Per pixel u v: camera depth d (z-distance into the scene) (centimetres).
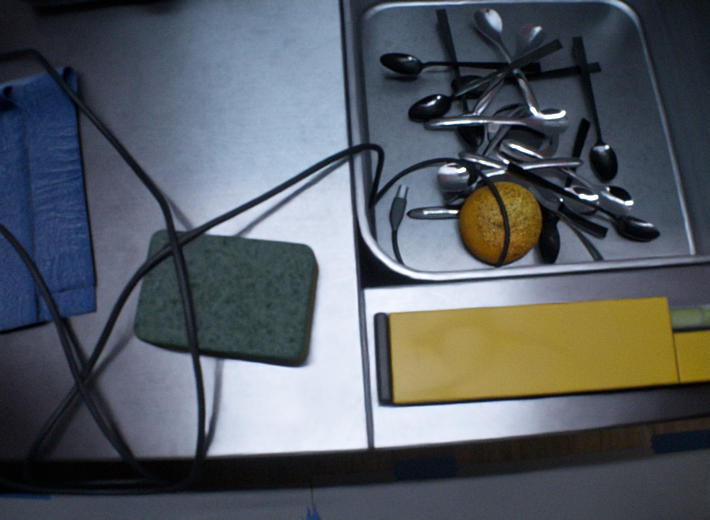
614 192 56.1
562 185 56.7
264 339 32.0
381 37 60.9
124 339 35.3
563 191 53.5
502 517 129.6
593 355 32.5
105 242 36.8
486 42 60.7
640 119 58.5
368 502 130.8
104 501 130.8
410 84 59.5
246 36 40.5
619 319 33.0
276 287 32.7
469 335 32.9
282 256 33.2
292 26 40.7
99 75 39.9
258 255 33.2
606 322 33.0
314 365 34.8
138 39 40.6
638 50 60.6
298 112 38.9
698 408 33.9
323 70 39.7
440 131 58.1
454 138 57.9
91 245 36.8
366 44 60.7
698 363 32.3
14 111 38.1
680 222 55.7
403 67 58.4
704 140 52.5
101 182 37.8
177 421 34.0
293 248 33.3
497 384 32.2
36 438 32.7
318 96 39.2
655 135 58.0
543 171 57.0
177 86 39.6
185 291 31.7
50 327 35.5
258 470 132.8
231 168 38.0
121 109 39.2
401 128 58.2
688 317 33.6
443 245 55.2
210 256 33.2
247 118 38.9
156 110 39.1
